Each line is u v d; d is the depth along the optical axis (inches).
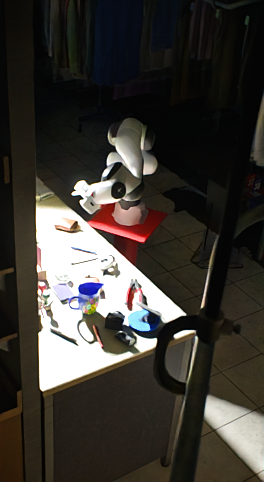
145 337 102.37
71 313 106.16
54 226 126.71
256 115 28.59
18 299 80.01
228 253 33.13
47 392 92.21
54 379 93.67
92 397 99.61
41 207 133.67
